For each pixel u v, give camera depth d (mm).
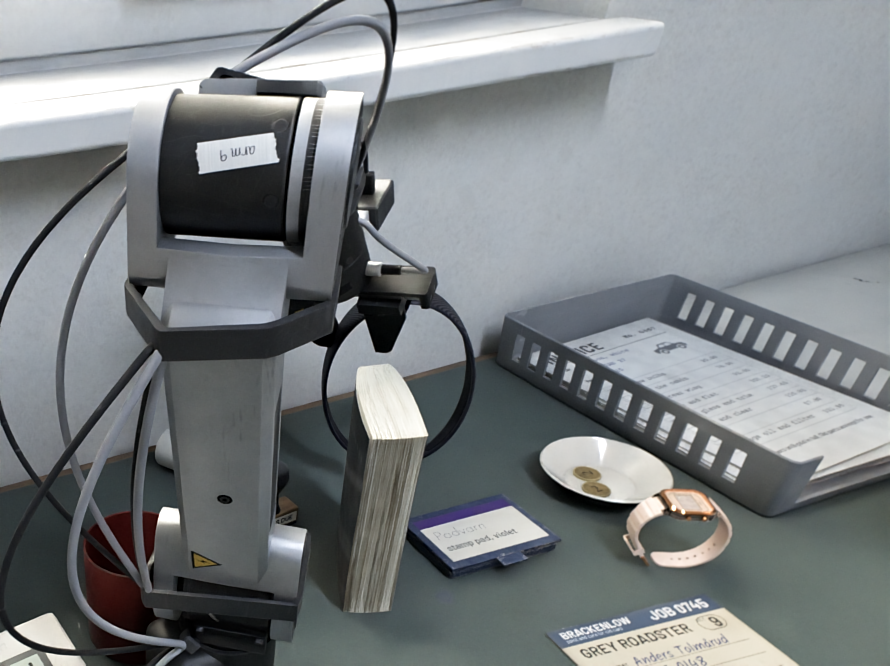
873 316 1127
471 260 999
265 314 366
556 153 966
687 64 976
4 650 615
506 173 951
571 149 972
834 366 959
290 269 365
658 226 1101
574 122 953
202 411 408
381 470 633
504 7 969
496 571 757
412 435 620
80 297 812
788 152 1126
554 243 1041
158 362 372
